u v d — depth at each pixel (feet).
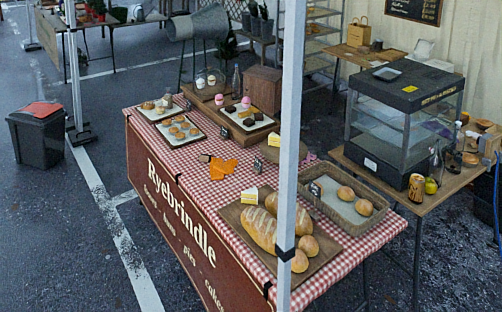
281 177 4.011
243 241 5.644
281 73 13.376
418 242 6.971
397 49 13.512
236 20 21.494
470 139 8.428
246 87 13.442
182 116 8.802
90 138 12.219
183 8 25.018
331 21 16.447
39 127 10.457
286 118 3.834
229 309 5.876
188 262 7.030
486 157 7.603
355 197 6.564
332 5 16.277
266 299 5.025
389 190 6.792
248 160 7.509
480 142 7.713
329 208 6.017
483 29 11.582
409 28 13.560
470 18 11.841
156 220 8.170
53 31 16.029
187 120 8.790
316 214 6.128
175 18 13.973
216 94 9.411
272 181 6.939
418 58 12.771
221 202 6.417
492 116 11.716
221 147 7.905
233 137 8.176
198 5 24.919
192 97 9.464
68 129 12.705
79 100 12.293
